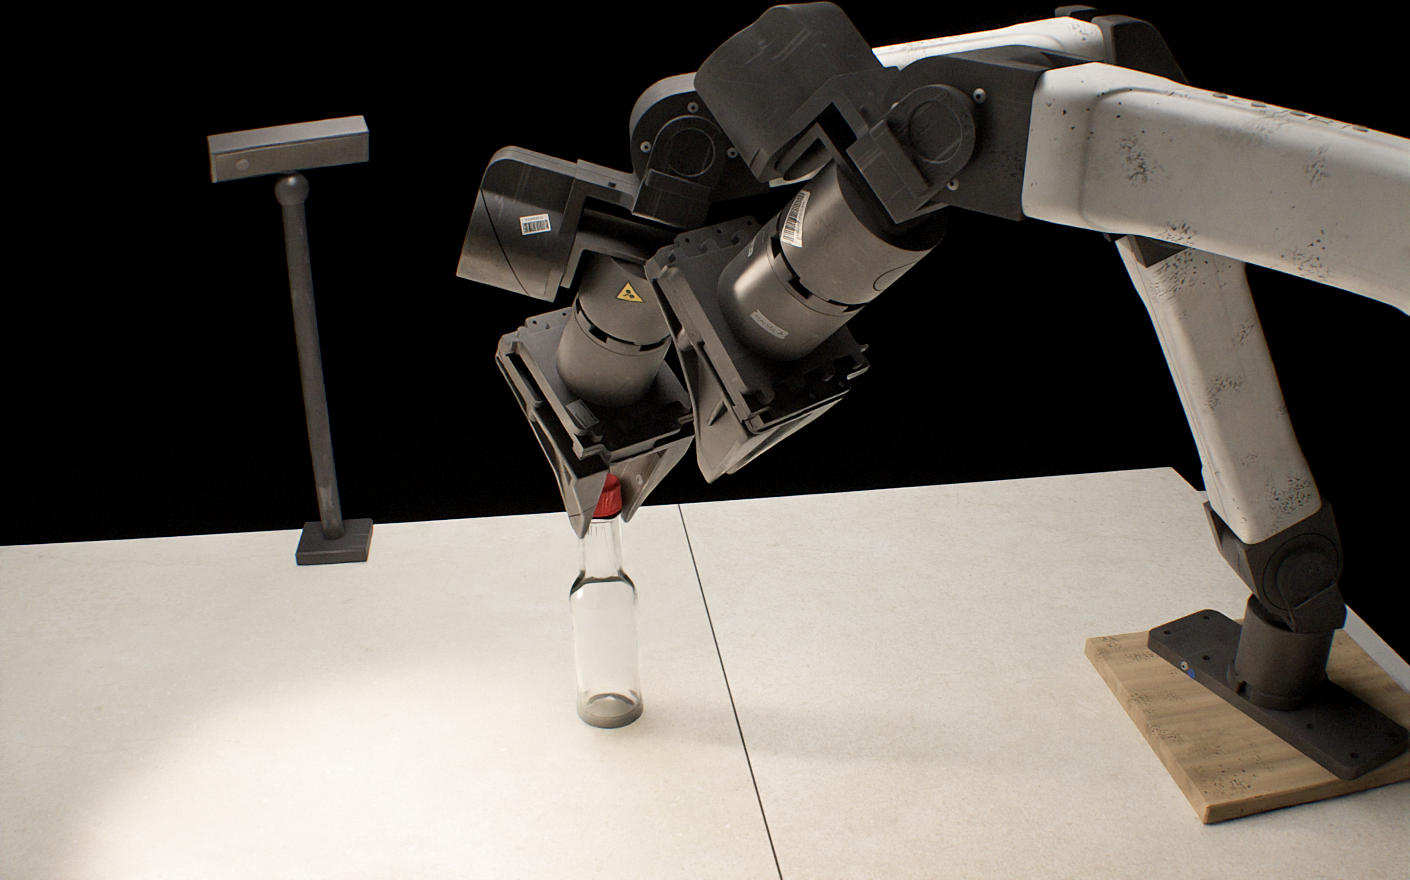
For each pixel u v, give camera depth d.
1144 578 1.017
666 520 1.126
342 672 0.903
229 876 0.697
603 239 0.654
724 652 0.930
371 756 0.812
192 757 0.802
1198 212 0.444
